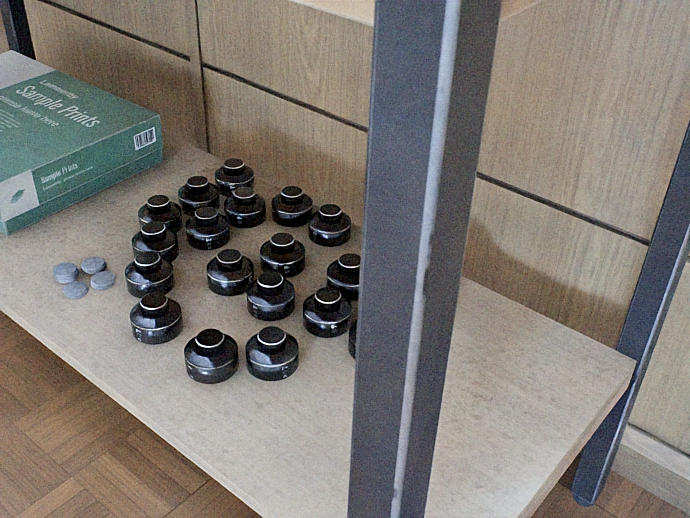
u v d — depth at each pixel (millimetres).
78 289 812
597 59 744
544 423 689
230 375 718
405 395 313
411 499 365
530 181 856
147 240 848
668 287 702
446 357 325
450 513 610
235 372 725
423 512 388
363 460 354
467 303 822
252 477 631
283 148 1103
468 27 229
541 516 890
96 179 965
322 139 1043
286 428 674
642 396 888
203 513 878
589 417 696
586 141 790
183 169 1030
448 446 664
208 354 707
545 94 797
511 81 816
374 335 308
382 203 272
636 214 790
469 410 698
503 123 845
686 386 844
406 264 278
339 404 699
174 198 971
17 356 1072
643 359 754
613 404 752
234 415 685
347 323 771
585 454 860
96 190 972
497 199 897
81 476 914
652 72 716
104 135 953
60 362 1065
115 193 976
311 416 687
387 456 340
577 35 747
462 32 227
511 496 625
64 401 1008
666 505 907
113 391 708
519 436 676
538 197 868
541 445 668
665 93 717
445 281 292
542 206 861
